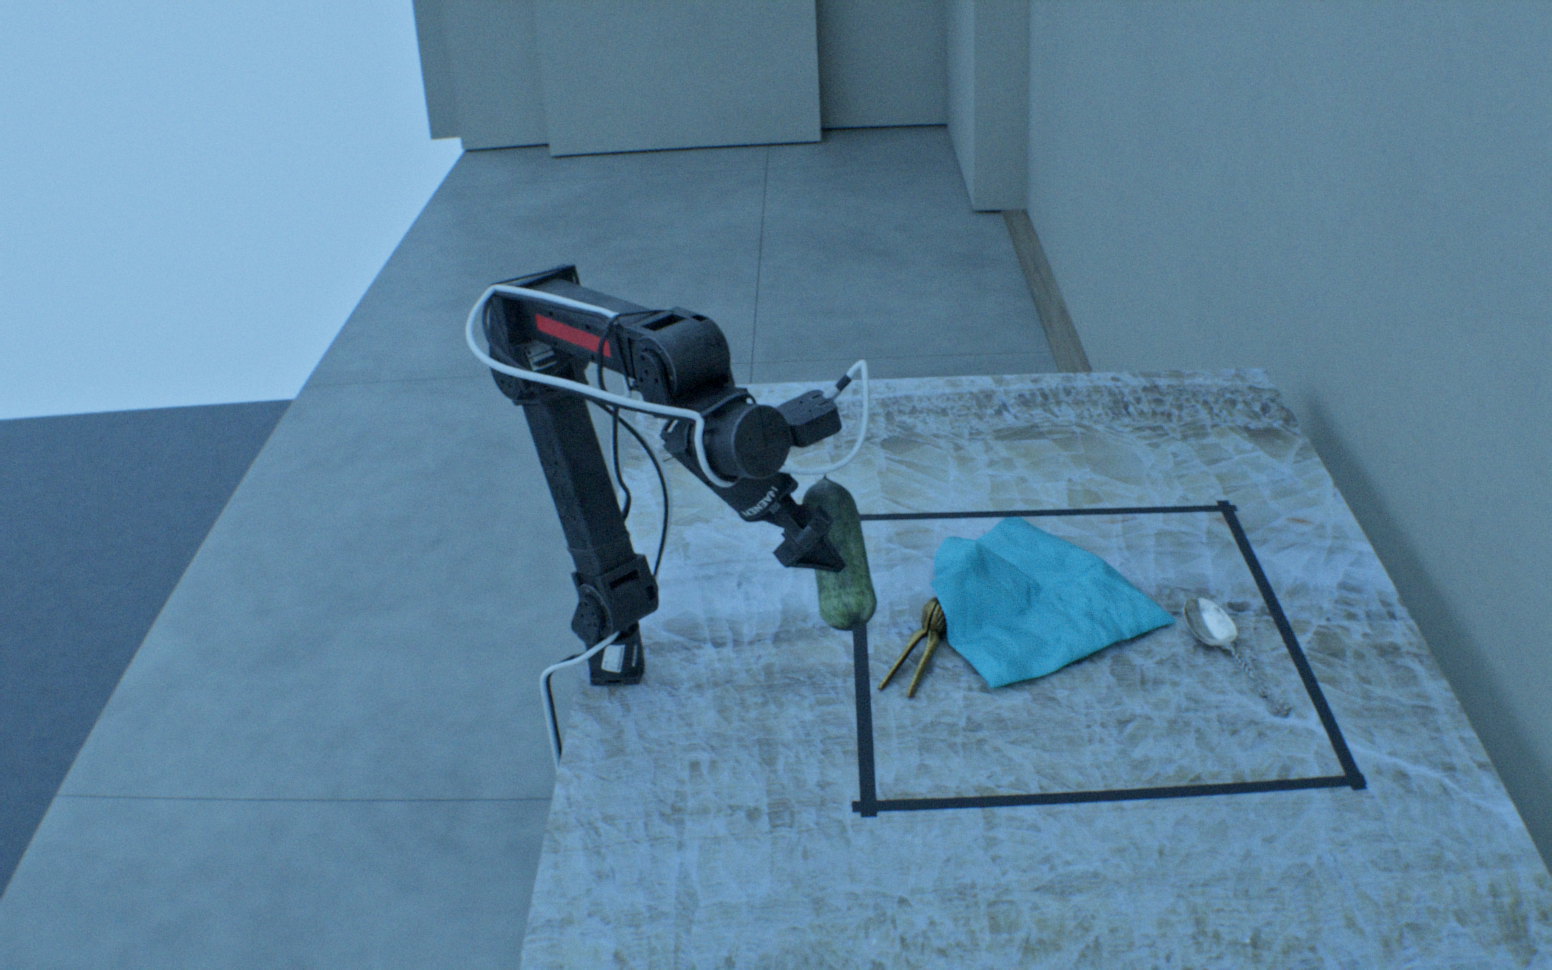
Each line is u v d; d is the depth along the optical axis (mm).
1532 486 1401
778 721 1485
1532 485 1400
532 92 6005
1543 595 1382
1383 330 1807
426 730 2779
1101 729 1450
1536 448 1387
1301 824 1313
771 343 4250
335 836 2522
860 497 1862
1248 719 1449
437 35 6057
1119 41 3343
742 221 5167
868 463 1937
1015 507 1825
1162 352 3110
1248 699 1477
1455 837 1279
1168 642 1569
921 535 1778
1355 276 1898
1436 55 1558
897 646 1587
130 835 2521
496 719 2803
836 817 1358
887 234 4991
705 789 1399
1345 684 1487
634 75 5788
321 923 2336
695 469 1241
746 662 1573
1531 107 1334
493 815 2565
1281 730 1431
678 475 1931
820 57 5945
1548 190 1318
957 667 1549
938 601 1590
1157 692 1496
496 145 6123
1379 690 1475
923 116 6080
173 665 2984
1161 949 1195
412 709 2837
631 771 1426
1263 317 2345
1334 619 1588
